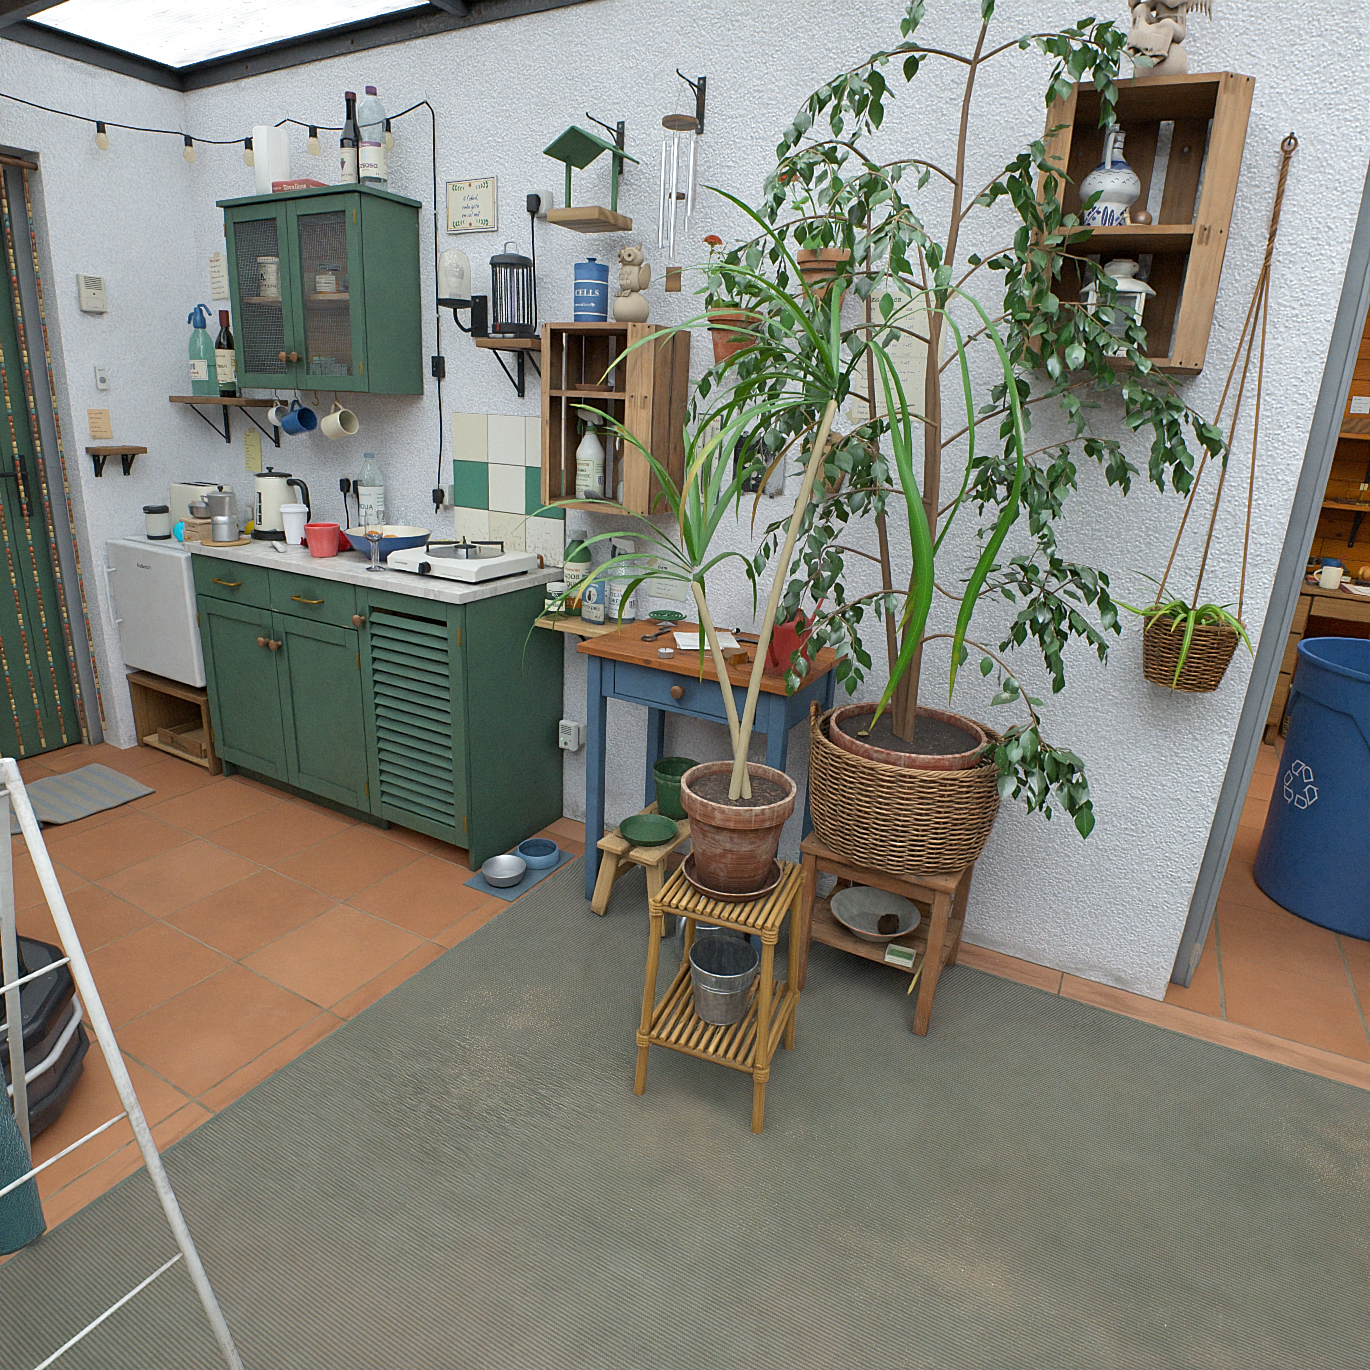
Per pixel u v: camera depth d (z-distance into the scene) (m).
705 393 1.833
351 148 2.537
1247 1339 1.311
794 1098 1.780
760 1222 1.495
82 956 0.960
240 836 2.698
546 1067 1.828
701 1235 1.465
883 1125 1.721
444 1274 1.369
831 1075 1.849
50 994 1.573
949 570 2.135
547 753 2.798
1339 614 3.721
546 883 2.533
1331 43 1.540
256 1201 1.471
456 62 2.433
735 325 2.092
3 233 2.739
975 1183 1.593
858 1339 1.302
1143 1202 1.561
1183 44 1.648
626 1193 1.539
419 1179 1.540
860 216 1.599
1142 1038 2.000
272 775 2.917
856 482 1.514
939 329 1.692
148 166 2.941
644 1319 1.318
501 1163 1.586
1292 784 2.549
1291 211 1.637
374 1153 1.588
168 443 3.212
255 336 2.763
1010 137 1.836
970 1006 2.091
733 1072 1.844
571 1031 1.939
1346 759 2.369
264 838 2.695
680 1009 1.788
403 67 2.523
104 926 2.204
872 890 2.223
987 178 1.878
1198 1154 1.672
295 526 2.851
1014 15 1.772
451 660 2.372
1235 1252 1.462
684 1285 1.376
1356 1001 2.165
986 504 2.056
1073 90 1.570
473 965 2.147
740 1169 1.602
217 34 2.626
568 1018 1.980
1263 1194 1.581
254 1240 1.400
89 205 2.803
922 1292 1.380
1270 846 2.645
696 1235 1.465
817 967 2.214
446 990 2.049
